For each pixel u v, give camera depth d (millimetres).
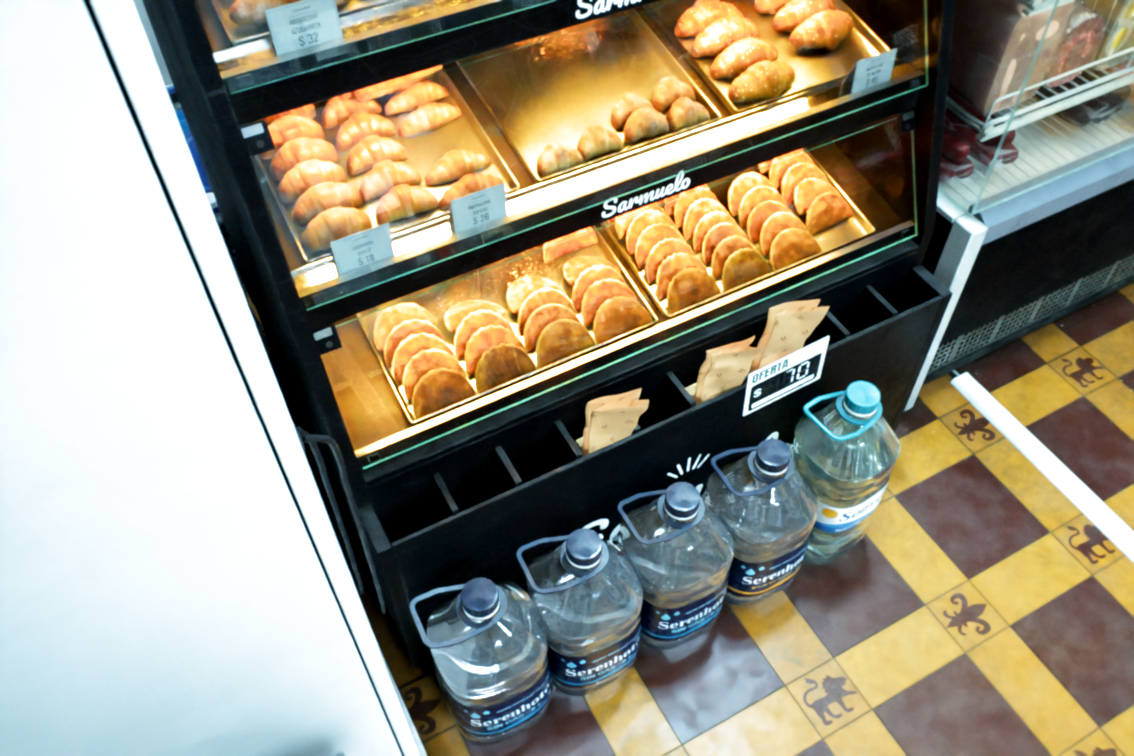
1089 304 2133
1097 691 1574
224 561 769
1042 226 1714
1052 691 1575
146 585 742
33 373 560
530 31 1122
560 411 1400
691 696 1575
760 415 1544
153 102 487
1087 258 1910
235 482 711
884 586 1699
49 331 546
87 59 455
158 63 2361
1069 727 1537
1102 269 2105
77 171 490
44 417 586
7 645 711
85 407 596
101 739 858
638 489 1514
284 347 1409
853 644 1630
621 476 1458
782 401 1548
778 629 1649
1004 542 1753
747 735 1534
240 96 1003
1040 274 1852
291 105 1039
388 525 1386
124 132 488
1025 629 1645
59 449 609
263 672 914
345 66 1038
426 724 1549
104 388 593
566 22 1138
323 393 1186
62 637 736
